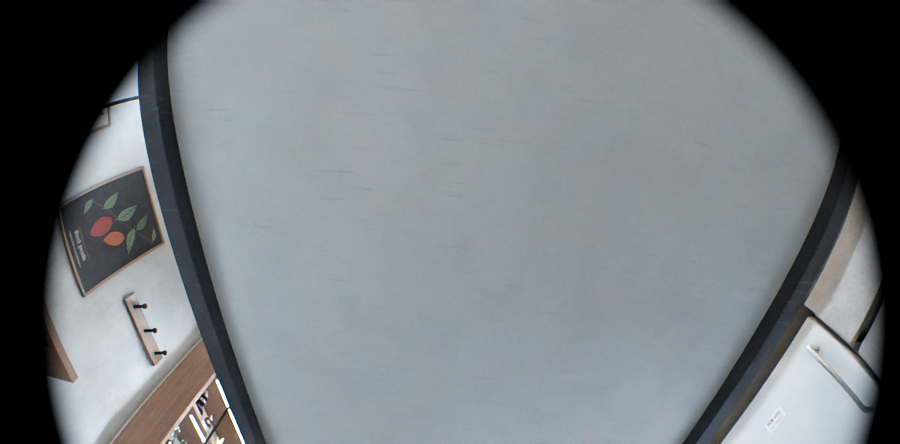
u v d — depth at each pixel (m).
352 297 0.741
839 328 0.719
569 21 0.475
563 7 0.464
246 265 0.701
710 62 0.492
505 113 0.550
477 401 0.907
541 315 0.760
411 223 0.652
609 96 0.531
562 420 0.944
